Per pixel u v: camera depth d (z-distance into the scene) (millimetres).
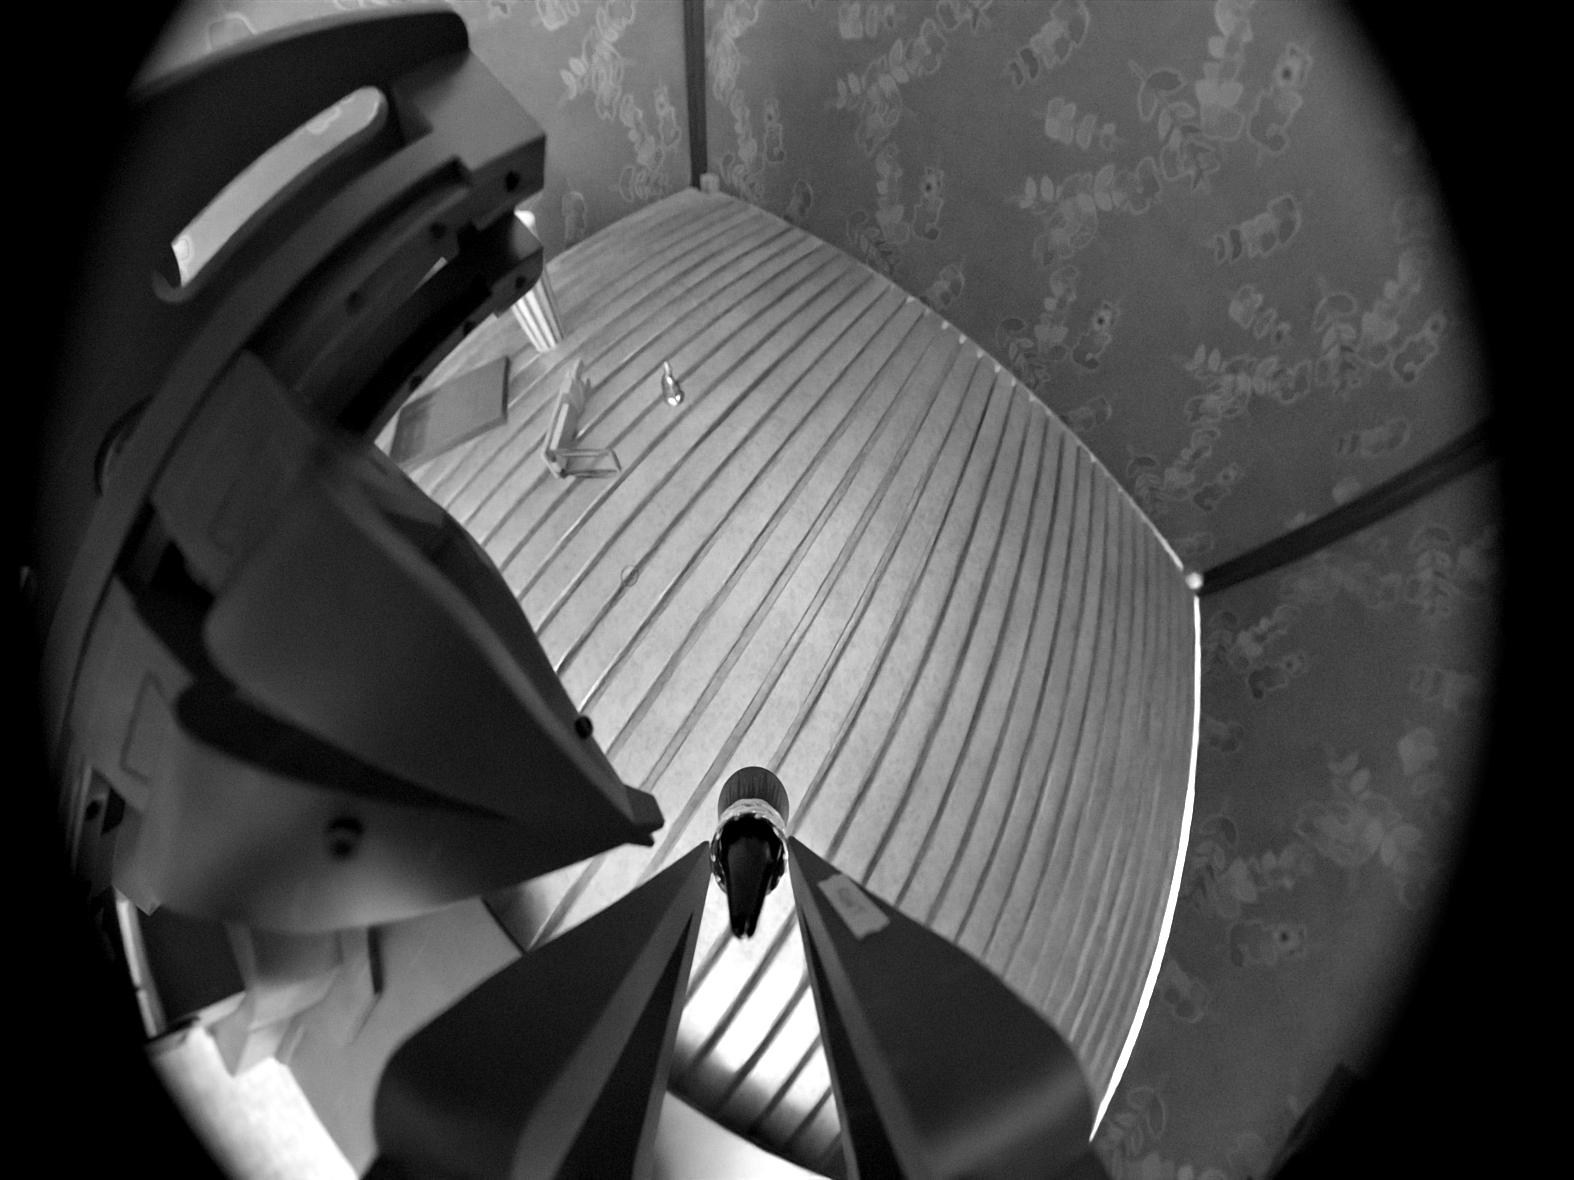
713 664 258
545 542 273
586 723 59
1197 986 125
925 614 295
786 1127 139
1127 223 222
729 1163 110
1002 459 380
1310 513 175
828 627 280
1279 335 143
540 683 55
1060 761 260
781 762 243
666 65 342
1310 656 153
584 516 288
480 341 348
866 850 224
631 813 57
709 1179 103
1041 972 189
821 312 427
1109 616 325
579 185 377
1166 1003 143
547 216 369
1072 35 140
